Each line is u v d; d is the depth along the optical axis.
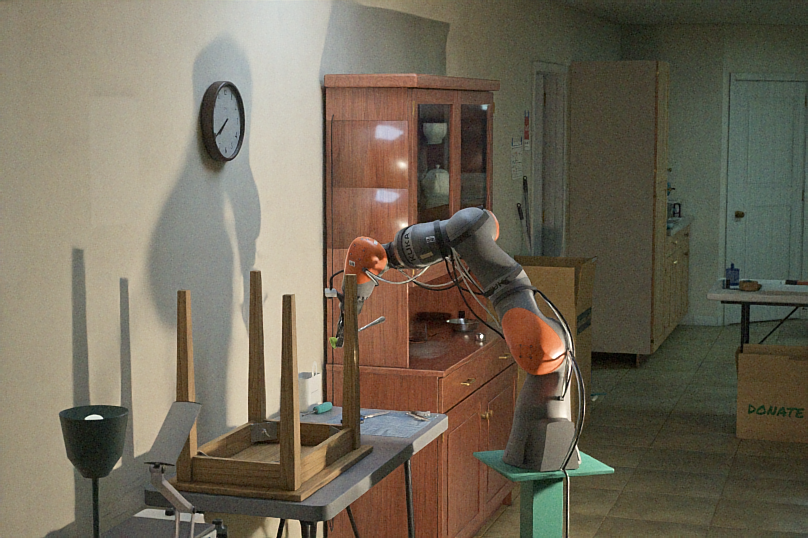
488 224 4.346
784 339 11.132
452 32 6.948
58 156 3.565
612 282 9.902
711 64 11.602
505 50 7.993
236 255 4.611
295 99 5.047
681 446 7.605
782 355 7.659
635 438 7.789
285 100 4.960
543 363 4.211
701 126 11.679
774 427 7.728
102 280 3.795
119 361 3.898
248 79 4.654
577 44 10.006
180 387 3.954
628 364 10.045
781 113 11.907
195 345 4.346
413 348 5.720
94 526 3.226
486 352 5.852
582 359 7.856
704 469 7.119
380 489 5.365
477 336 5.891
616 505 6.474
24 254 3.434
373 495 5.376
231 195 4.559
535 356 4.202
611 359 10.245
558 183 9.665
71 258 3.641
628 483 6.854
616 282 9.894
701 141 11.692
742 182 11.786
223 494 3.911
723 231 11.746
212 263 4.441
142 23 3.957
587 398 8.048
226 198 4.523
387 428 4.724
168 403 4.187
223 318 4.533
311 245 5.244
